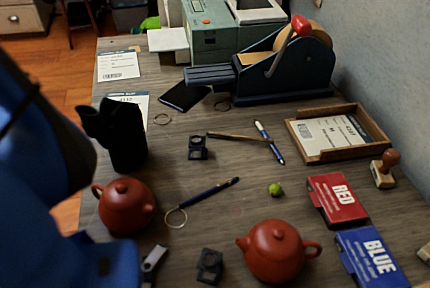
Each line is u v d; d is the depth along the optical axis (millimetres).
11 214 242
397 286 461
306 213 568
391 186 598
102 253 333
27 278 256
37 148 328
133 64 896
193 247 521
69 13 2958
